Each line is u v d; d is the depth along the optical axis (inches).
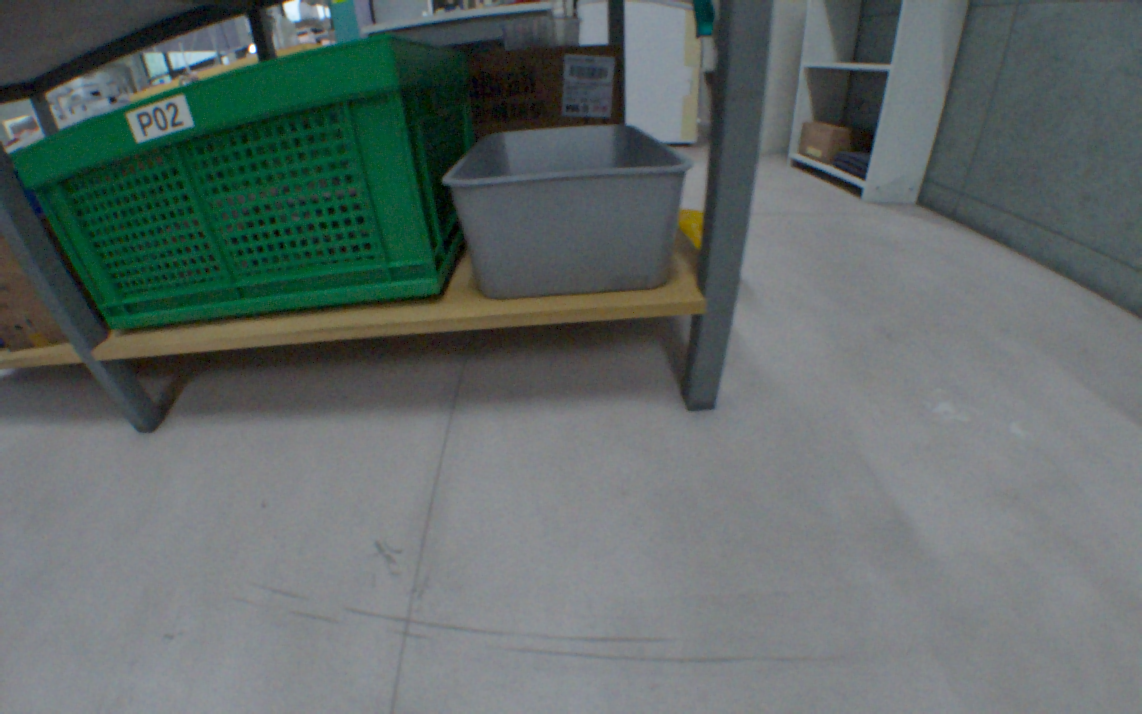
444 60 20.79
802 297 32.47
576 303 19.20
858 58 61.17
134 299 18.84
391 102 14.61
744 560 15.54
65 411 25.13
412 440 22.25
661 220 17.54
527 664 12.93
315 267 18.91
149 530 16.94
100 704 10.06
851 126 64.90
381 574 15.84
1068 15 27.85
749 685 11.71
